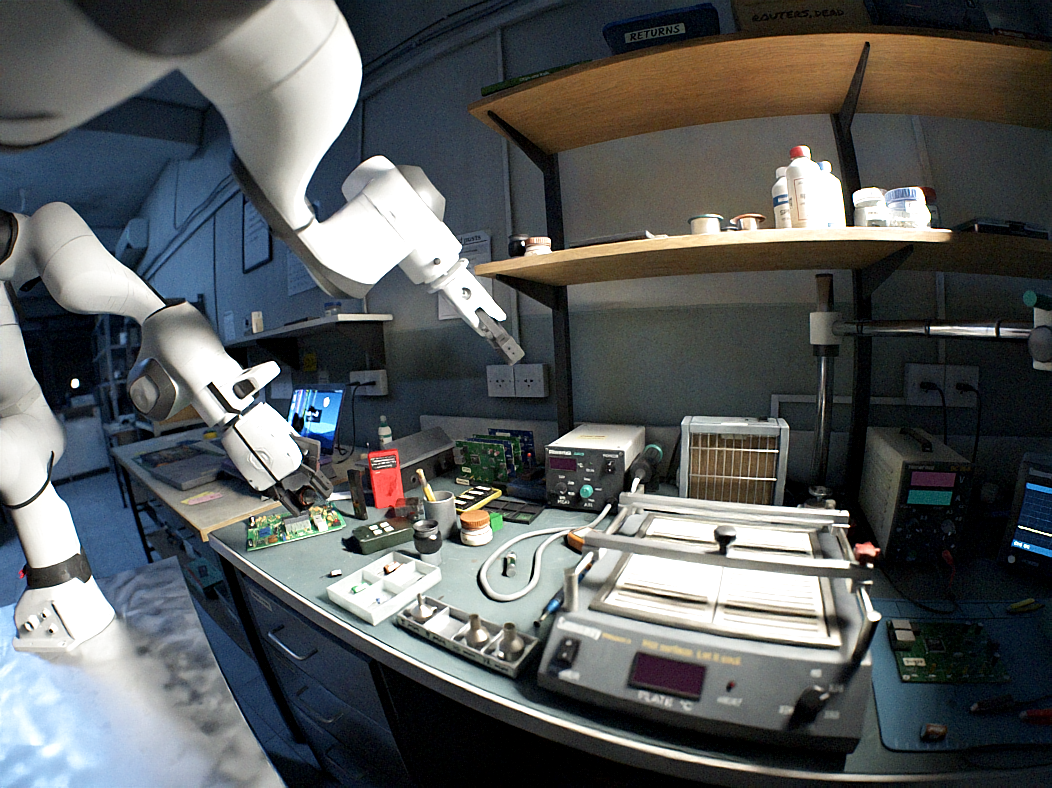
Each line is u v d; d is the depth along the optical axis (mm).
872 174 599
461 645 384
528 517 727
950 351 583
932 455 408
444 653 391
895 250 428
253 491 546
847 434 699
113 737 249
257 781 266
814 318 611
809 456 744
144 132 1611
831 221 488
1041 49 171
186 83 1591
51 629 344
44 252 316
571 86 574
